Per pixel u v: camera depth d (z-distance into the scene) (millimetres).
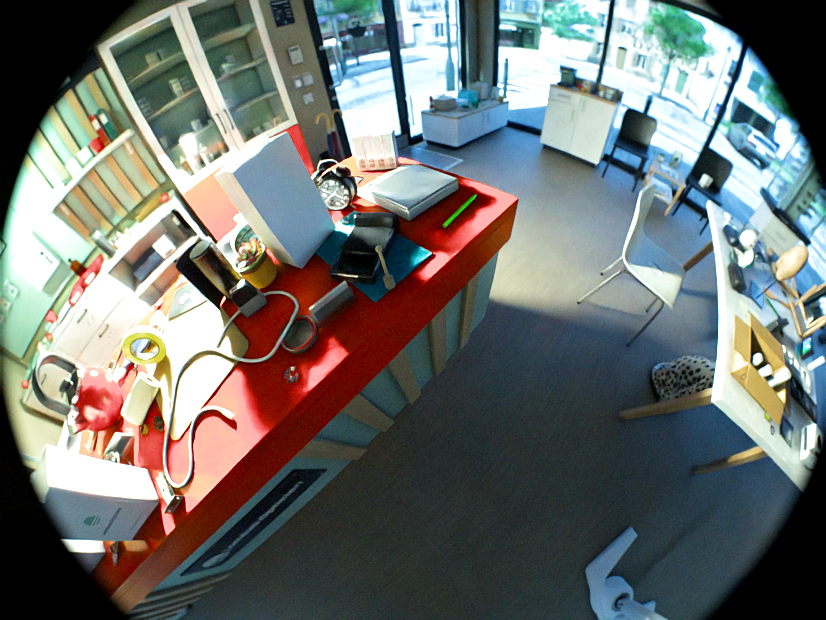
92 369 331
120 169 851
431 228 609
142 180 1039
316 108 1784
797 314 424
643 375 1166
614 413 1090
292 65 1362
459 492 1004
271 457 420
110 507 179
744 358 377
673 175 1658
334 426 618
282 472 532
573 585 657
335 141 1908
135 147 872
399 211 625
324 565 825
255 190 395
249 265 496
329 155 2155
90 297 816
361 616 671
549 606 618
